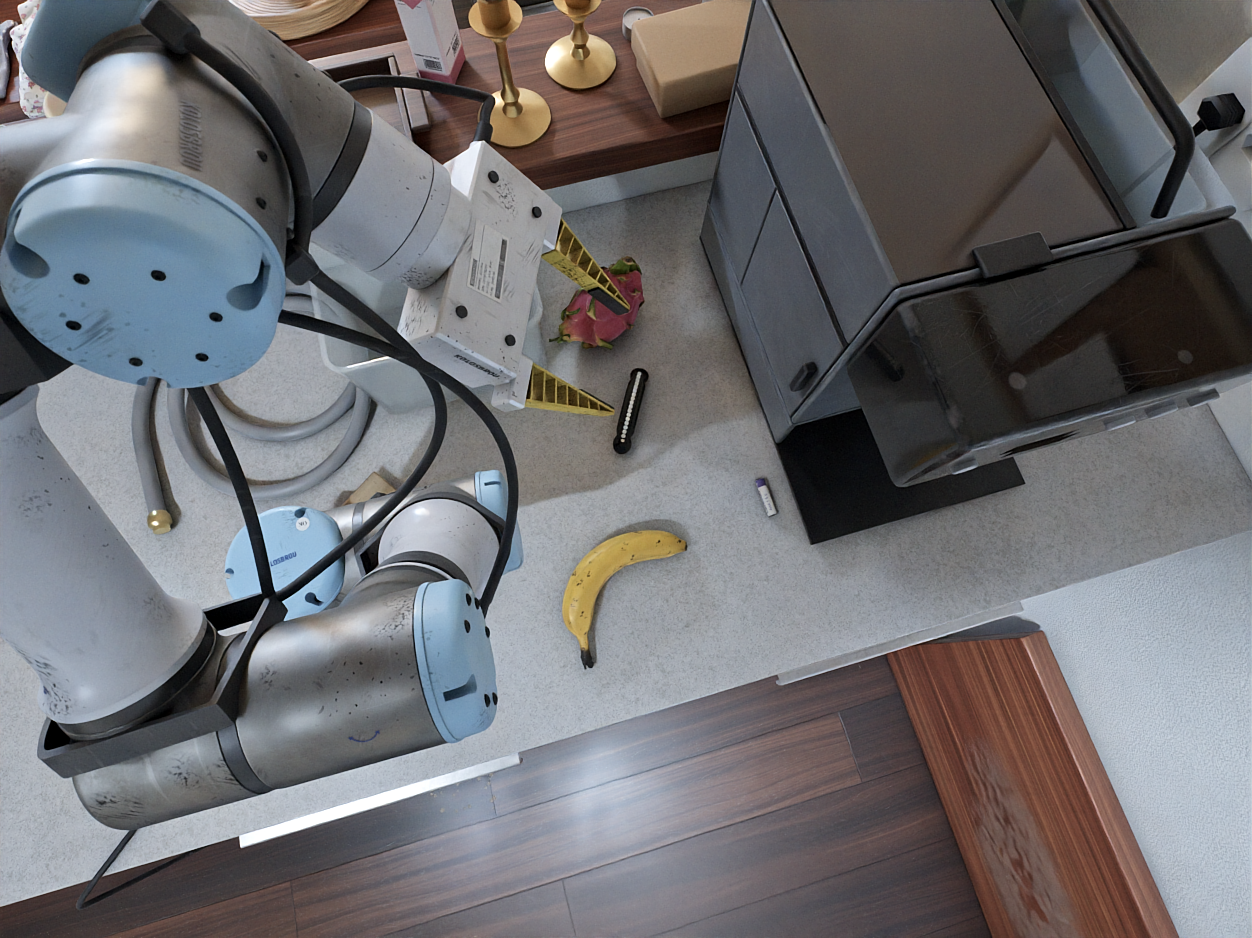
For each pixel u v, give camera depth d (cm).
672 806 145.3
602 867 141.8
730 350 78.0
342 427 74.7
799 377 58.3
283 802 63.5
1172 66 70.8
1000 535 71.8
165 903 139.0
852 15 48.7
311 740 27.0
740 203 64.6
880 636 68.6
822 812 145.2
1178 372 40.5
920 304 41.7
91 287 15.8
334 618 29.3
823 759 148.4
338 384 76.3
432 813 144.5
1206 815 92.1
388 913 138.9
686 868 141.8
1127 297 42.0
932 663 138.1
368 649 27.7
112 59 18.9
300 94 23.9
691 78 68.7
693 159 80.9
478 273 31.4
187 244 15.7
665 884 140.9
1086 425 43.3
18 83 108.7
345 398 74.0
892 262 42.6
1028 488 73.4
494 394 34.7
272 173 20.1
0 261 15.2
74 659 24.0
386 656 27.5
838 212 46.4
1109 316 41.6
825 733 150.0
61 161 15.8
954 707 134.1
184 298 16.7
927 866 142.3
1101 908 108.3
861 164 44.8
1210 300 42.0
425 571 35.2
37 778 63.9
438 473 73.3
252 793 28.1
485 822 144.1
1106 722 107.0
